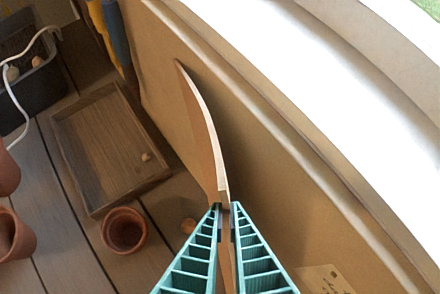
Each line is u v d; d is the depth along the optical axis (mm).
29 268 474
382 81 225
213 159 207
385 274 178
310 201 222
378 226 186
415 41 184
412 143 196
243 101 230
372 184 177
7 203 533
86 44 783
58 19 1208
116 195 564
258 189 308
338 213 194
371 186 177
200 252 101
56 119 621
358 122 201
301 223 260
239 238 108
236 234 112
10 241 484
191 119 322
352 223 187
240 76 242
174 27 270
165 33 286
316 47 237
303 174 209
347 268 226
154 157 612
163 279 78
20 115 603
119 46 406
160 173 558
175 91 370
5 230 472
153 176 552
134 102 688
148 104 594
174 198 580
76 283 475
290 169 222
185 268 93
